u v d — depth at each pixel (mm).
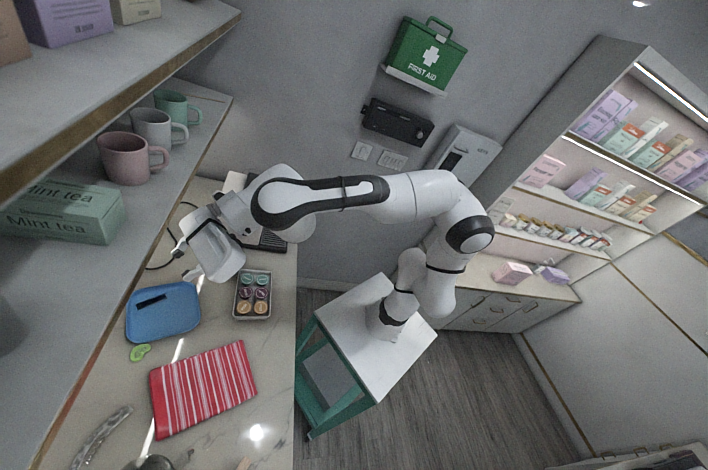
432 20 892
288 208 440
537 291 1960
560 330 2232
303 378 1416
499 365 2289
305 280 2016
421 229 1774
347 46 963
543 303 2073
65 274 378
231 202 536
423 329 1140
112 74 291
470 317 2087
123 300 390
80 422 569
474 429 1802
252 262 1021
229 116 1087
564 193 1580
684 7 1013
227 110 927
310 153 1257
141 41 381
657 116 1344
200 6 661
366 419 1589
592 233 1859
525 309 2116
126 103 296
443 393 1901
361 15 903
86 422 572
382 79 1060
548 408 2166
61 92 238
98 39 335
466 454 1668
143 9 431
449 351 2188
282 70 991
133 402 622
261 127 1137
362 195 465
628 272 1905
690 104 1101
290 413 725
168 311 785
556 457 1888
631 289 1874
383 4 889
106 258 414
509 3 932
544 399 2216
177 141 647
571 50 1073
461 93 1142
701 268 1604
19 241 385
